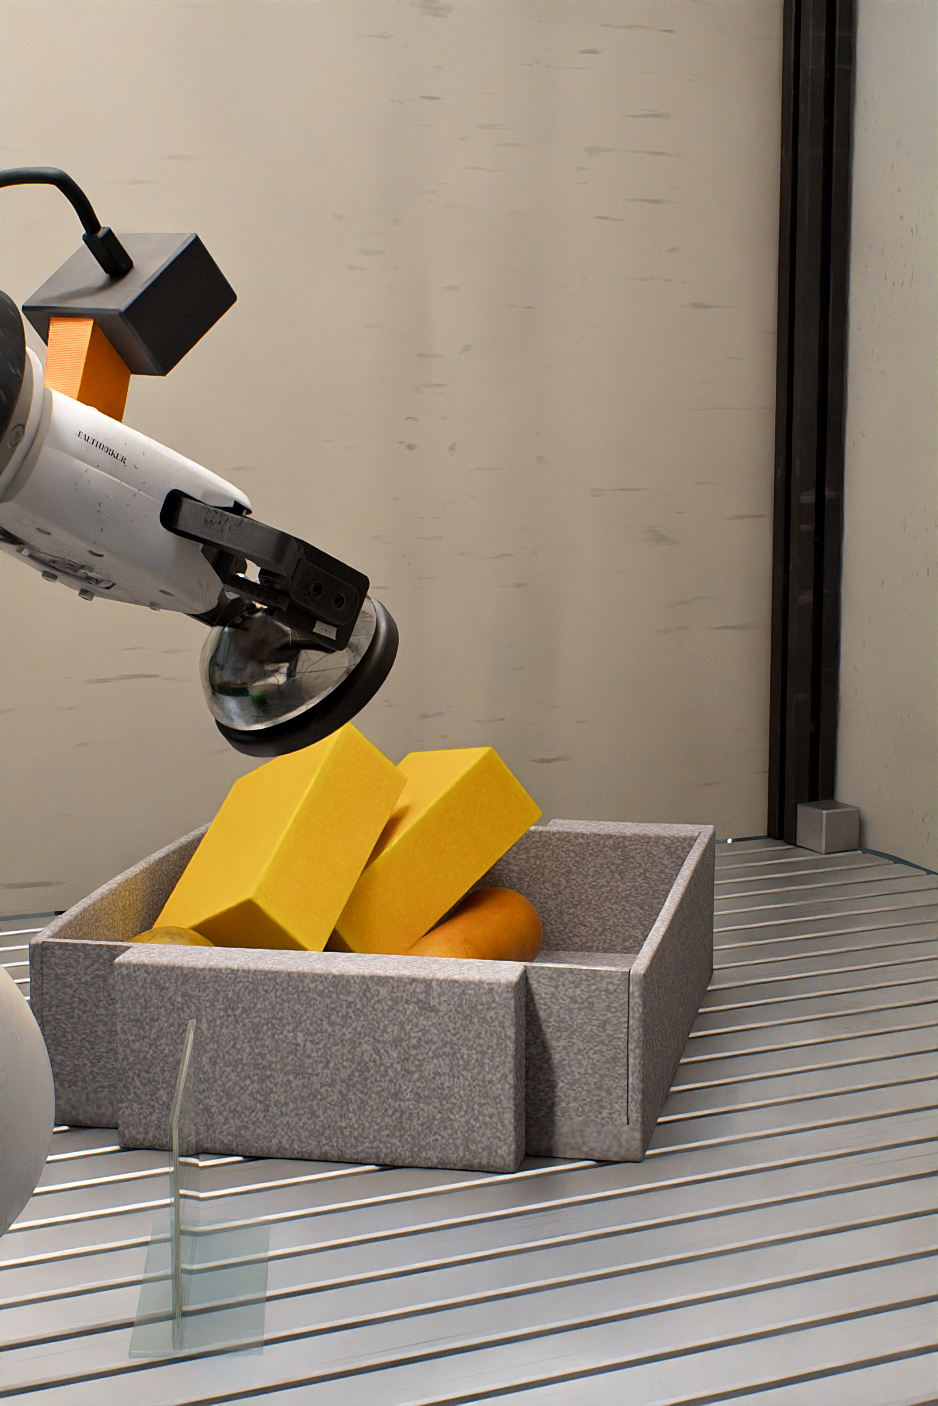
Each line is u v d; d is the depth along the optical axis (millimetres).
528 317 1860
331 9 1756
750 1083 1352
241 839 1418
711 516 1964
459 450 1849
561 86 1850
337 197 1777
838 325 1936
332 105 1766
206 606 894
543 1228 1131
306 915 1360
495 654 1884
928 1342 1004
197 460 1756
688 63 1896
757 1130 1271
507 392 1859
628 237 1890
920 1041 1433
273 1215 1148
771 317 1962
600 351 1893
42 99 1672
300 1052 1216
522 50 1827
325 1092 1216
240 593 913
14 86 1663
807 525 1949
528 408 1871
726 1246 1110
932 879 1863
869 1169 1212
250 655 955
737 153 1927
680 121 1899
